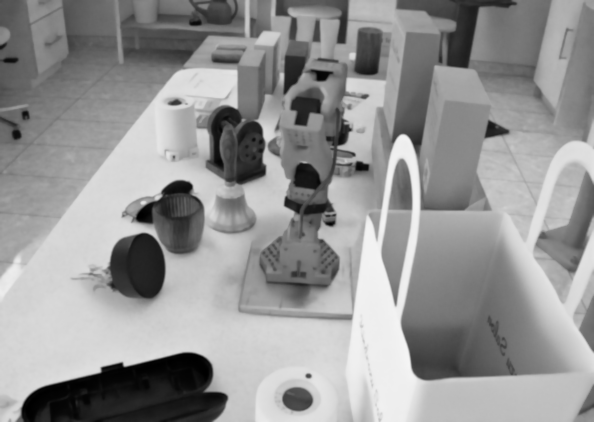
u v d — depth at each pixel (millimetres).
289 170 757
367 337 535
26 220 2203
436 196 785
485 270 589
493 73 3973
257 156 999
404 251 569
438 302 611
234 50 1605
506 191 2562
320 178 763
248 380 645
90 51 4009
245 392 630
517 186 2607
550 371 454
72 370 641
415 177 376
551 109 3407
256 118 1240
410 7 3747
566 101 3154
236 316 731
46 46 3354
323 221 919
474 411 393
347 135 1154
